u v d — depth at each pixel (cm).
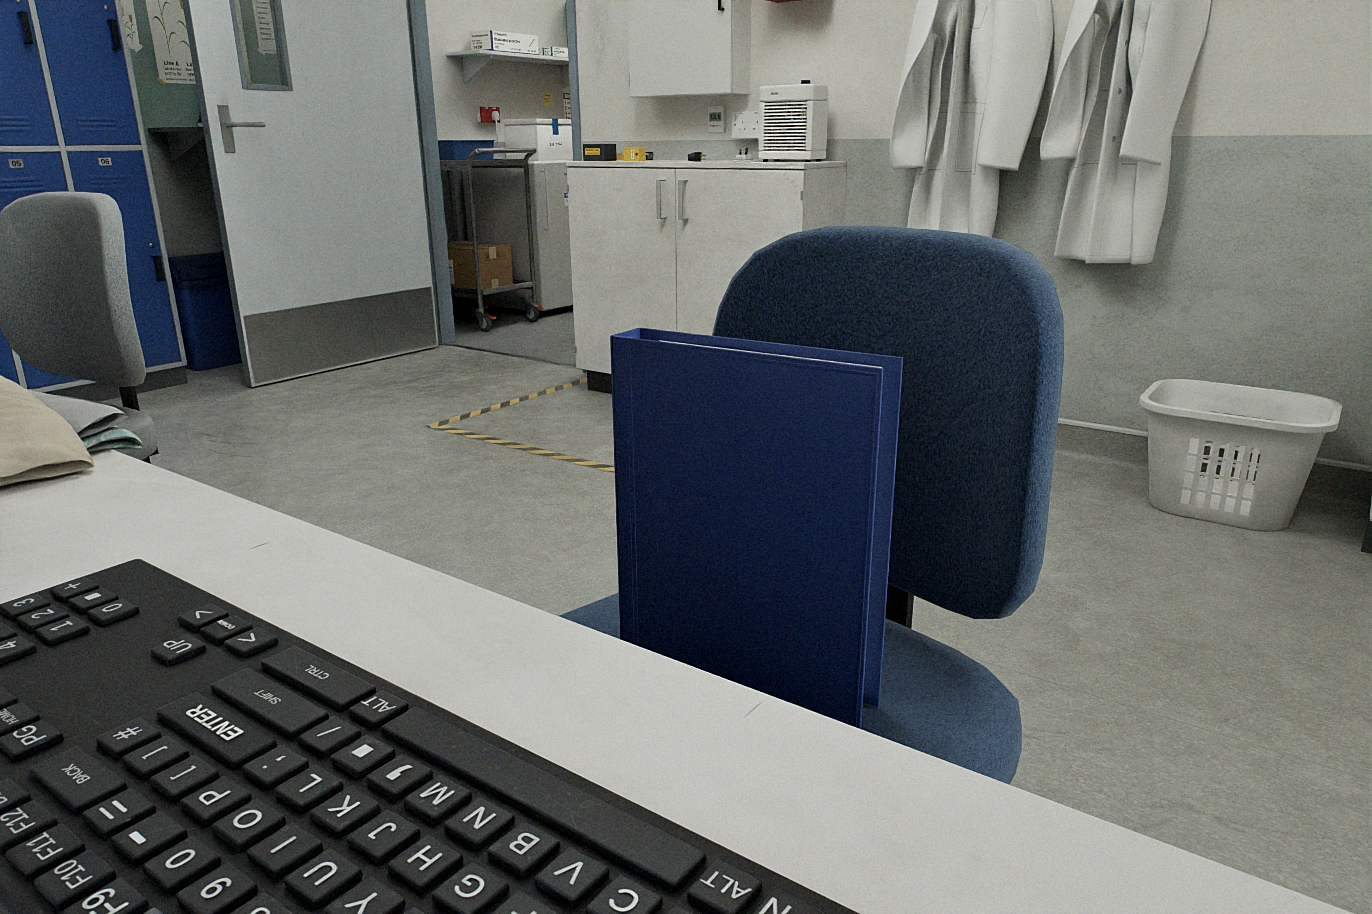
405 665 40.0
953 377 82.4
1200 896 27.5
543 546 233.2
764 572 80.2
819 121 301.7
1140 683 172.6
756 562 80.4
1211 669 177.0
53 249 173.0
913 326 85.9
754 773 33.0
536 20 569.0
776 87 302.1
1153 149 249.2
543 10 572.1
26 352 182.8
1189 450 266.5
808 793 31.9
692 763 33.5
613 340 81.9
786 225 300.6
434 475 283.6
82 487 61.1
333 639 42.1
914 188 293.4
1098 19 255.1
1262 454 230.6
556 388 381.8
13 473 60.3
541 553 229.3
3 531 54.2
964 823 30.5
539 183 511.6
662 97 347.1
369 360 428.8
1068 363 288.8
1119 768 149.5
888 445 75.5
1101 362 283.1
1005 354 77.2
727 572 82.3
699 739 34.9
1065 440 295.7
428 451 305.6
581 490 270.4
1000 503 78.7
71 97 340.4
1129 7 244.8
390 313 433.2
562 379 396.5
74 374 181.3
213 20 346.7
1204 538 234.5
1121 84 250.6
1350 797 142.5
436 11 510.8
